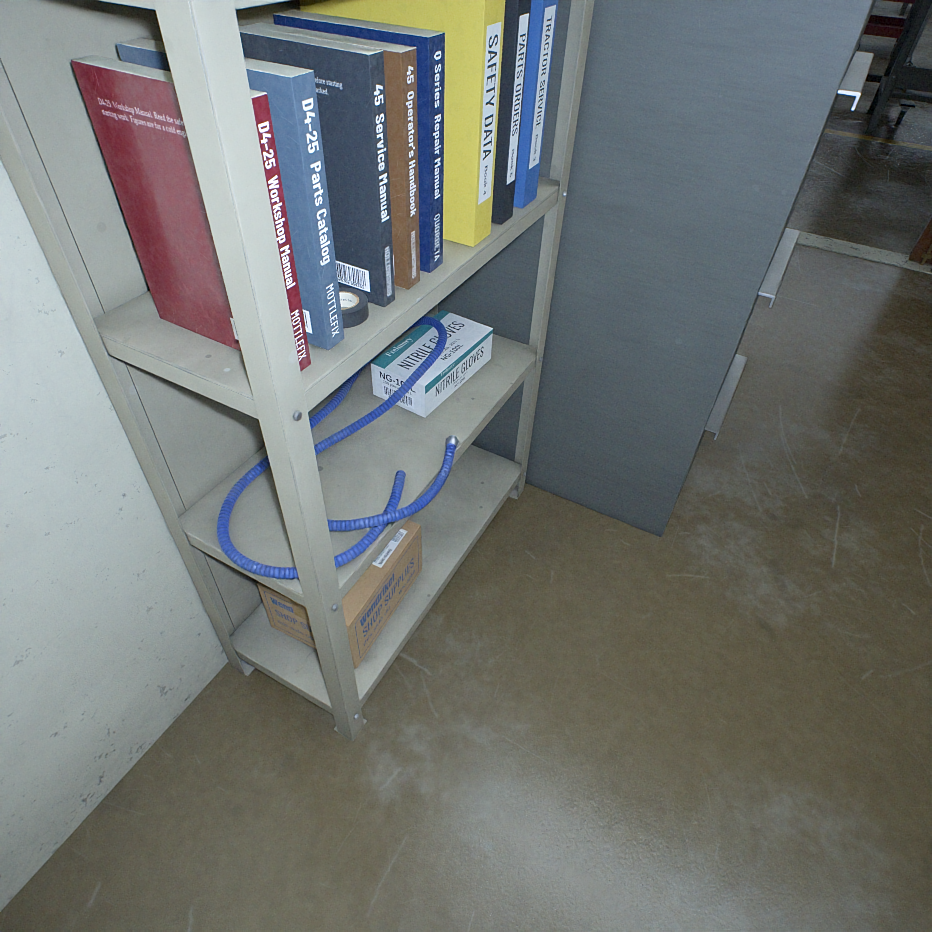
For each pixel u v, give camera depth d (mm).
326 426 1142
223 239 508
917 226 3056
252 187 485
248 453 1070
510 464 1597
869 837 1081
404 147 688
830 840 1075
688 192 1048
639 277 1178
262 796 1093
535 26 846
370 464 1074
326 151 676
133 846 1031
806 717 1233
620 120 1032
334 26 696
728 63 916
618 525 1579
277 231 563
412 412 1180
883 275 2655
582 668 1291
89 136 654
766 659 1322
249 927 959
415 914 978
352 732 1146
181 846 1034
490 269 1328
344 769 1131
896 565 1518
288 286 602
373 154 648
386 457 1088
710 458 1775
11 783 891
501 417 1574
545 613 1384
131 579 955
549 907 991
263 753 1146
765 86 911
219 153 454
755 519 1611
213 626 1160
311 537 759
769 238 1029
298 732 1176
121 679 1015
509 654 1309
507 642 1329
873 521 1621
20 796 914
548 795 1111
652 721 1216
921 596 1454
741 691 1267
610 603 1409
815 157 3776
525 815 1086
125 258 739
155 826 1054
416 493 1028
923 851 1068
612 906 995
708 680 1282
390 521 952
